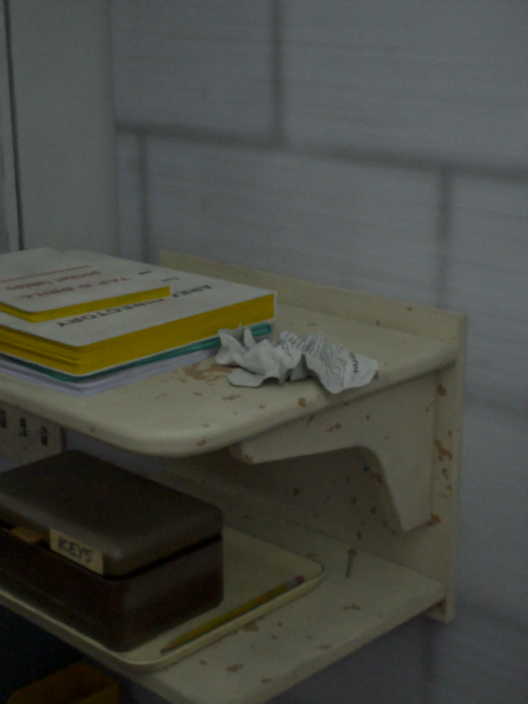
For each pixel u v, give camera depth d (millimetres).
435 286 1100
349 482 1208
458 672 1178
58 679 1551
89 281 1073
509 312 1051
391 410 1064
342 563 1182
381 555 1198
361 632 1061
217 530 1068
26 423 1613
